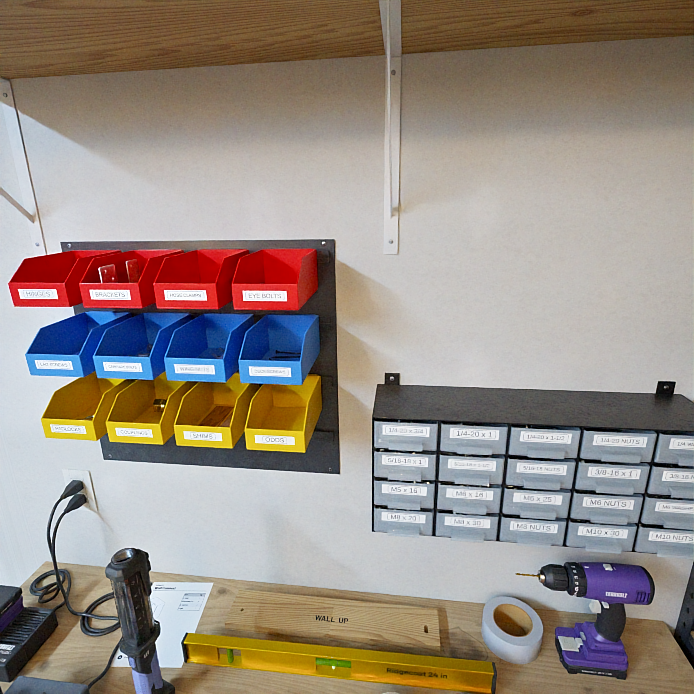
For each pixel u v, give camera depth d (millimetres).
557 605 991
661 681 843
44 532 1134
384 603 1020
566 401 794
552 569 833
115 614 1004
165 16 563
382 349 869
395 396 828
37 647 918
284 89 755
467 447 759
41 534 1138
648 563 930
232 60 730
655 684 837
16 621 938
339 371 895
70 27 591
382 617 963
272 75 751
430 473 787
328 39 648
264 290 681
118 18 566
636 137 708
